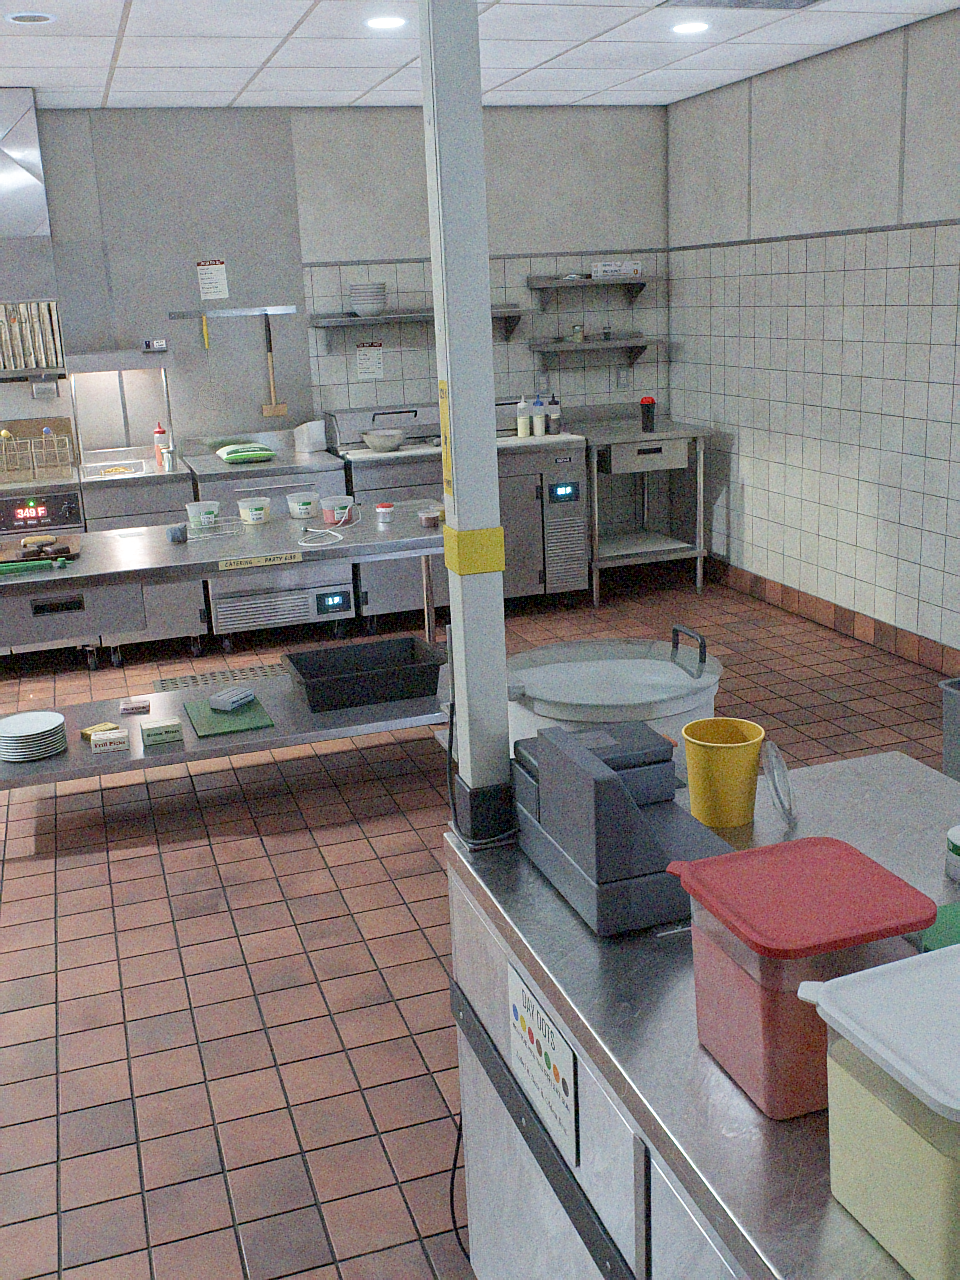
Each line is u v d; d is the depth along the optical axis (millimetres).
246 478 5846
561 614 6543
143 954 3316
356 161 6468
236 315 6451
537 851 1650
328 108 6362
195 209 6275
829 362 5766
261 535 4213
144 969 3237
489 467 1629
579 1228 1405
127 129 6089
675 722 1975
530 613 6594
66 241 6128
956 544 5086
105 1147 2552
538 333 6999
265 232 6408
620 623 6314
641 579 7225
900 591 5479
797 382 6040
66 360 5707
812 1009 1114
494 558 1658
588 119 6797
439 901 3523
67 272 6159
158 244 6260
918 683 5170
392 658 4693
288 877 3715
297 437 6368
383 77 5595
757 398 6415
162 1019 3005
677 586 7018
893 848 1679
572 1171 1432
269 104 6194
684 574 7297
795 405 6082
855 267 5487
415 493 6096
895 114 5099
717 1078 1213
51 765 3933
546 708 1979
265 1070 2786
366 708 4329
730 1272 1054
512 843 1753
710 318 6765
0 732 3965
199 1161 2497
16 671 5998
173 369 6427
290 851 3892
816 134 5632
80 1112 2668
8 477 5752
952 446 5033
